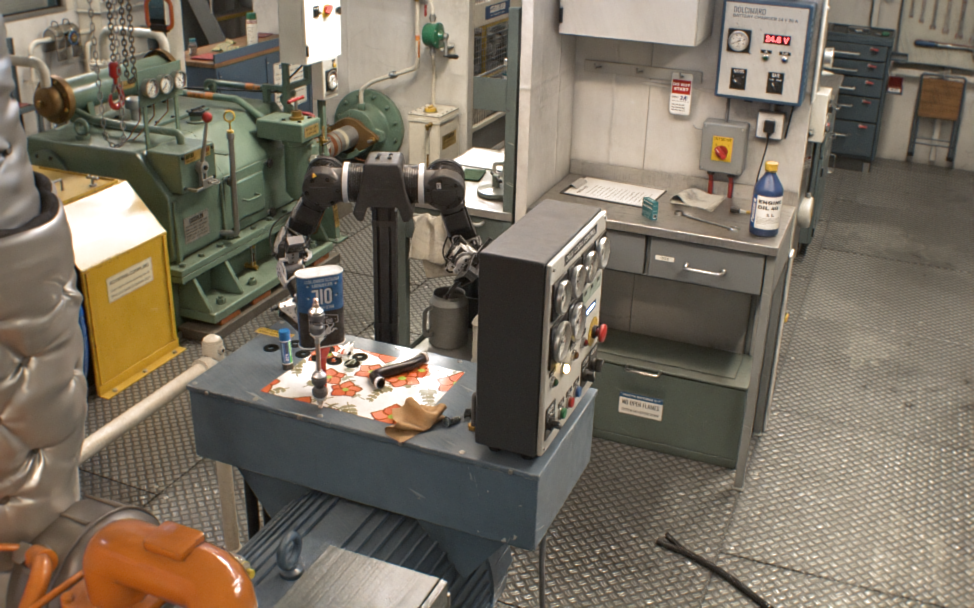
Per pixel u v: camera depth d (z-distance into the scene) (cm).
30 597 146.0
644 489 342.4
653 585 296.7
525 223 198.6
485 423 197.0
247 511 246.2
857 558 309.1
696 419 353.4
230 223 457.7
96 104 459.5
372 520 214.2
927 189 671.1
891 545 315.1
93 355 382.7
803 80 318.1
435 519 209.4
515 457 200.3
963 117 707.6
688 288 371.2
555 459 204.7
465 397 221.9
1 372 143.9
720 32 323.3
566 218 202.0
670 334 380.6
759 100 325.8
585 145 367.3
